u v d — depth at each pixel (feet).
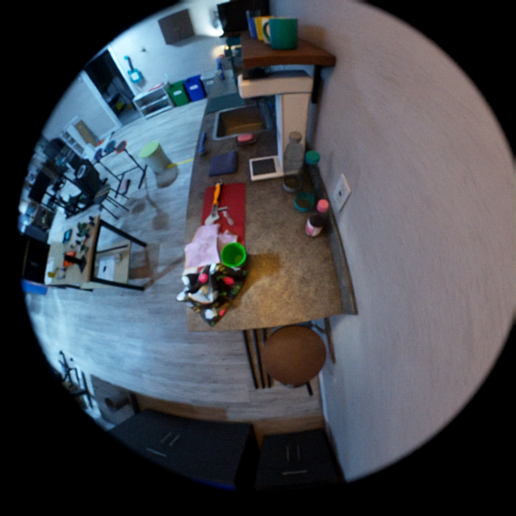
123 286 4.094
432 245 0.622
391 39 0.371
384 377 0.994
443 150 0.444
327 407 3.124
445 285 0.540
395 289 0.957
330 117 1.430
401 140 0.678
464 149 0.341
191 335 4.506
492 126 0.186
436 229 0.586
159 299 4.914
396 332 0.923
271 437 3.028
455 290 0.477
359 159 1.164
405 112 0.570
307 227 2.073
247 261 2.166
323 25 0.772
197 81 7.834
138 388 3.728
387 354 1.004
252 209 2.414
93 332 4.402
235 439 2.569
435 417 0.361
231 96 3.711
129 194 6.622
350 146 1.241
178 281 5.105
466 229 0.415
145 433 2.047
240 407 3.663
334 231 1.910
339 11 0.507
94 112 7.054
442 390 0.406
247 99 3.587
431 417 0.388
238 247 1.958
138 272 5.266
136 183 6.823
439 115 0.391
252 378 4.018
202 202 2.513
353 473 0.972
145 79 6.943
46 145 5.452
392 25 0.299
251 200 2.467
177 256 5.400
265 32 0.900
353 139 1.162
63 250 3.109
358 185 1.279
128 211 6.265
